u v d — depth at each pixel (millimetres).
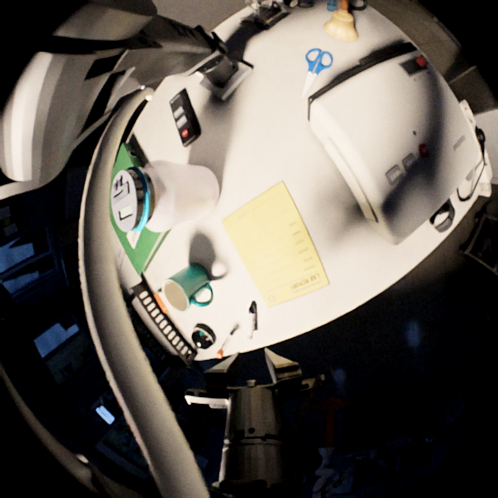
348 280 287
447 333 692
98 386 1573
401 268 240
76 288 2261
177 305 340
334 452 2224
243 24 176
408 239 222
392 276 251
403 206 144
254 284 356
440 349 745
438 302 730
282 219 297
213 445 2024
